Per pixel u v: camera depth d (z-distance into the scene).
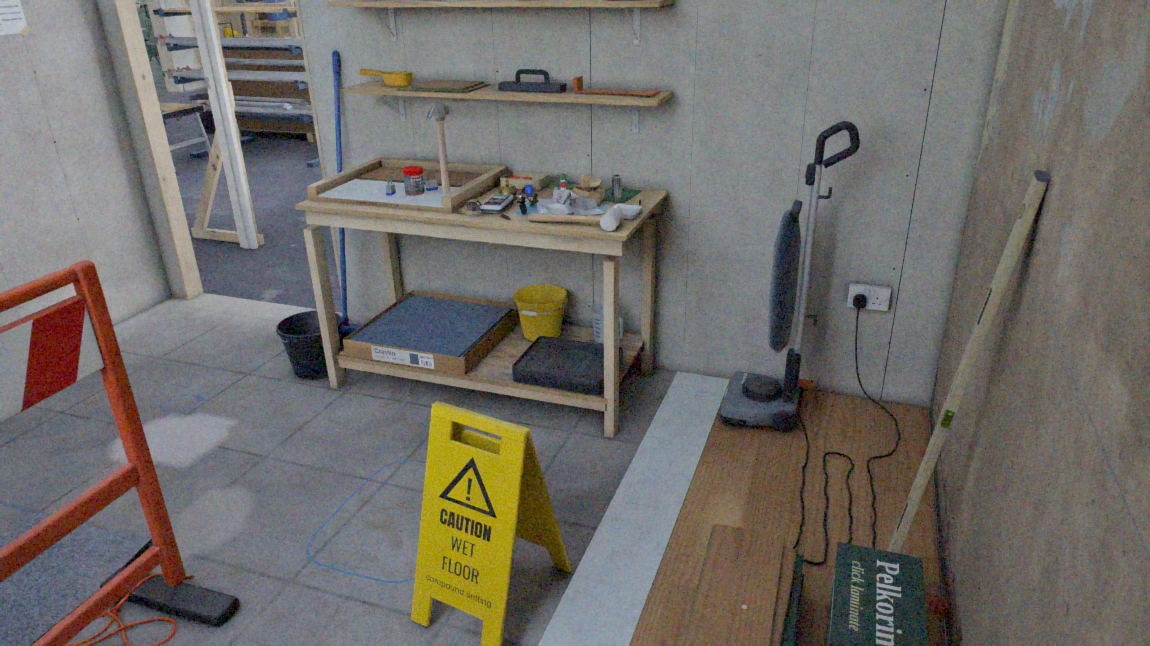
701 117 2.937
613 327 2.753
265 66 7.724
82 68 3.629
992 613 1.607
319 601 2.220
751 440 2.893
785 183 2.930
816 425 2.976
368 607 2.196
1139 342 1.012
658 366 3.428
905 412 3.048
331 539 2.459
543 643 2.065
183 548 2.432
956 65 2.591
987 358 2.027
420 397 3.245
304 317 3.499
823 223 2.942
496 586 1.994
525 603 2.198
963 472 2.154
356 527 2.513
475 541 2.013
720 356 3.308
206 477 2.767
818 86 2.758
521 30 3.034
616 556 2.359
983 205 2.424
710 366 3.342
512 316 3.424
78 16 3.580
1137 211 1.082
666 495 2.621
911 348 3.020
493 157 3.291
